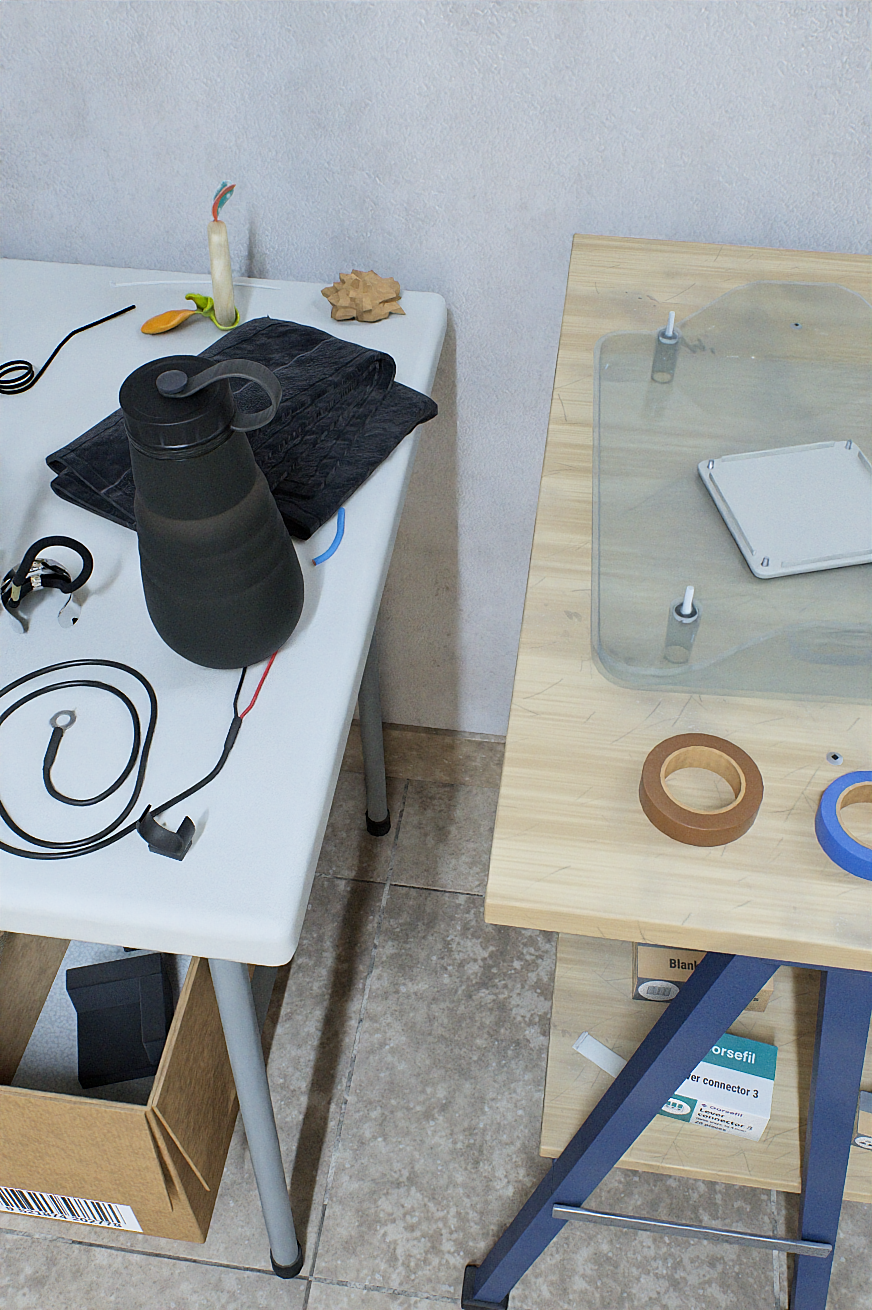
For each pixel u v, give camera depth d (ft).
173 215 3.587
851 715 2.205
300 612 2.494
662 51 3.069
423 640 4.758
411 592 4.577
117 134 3.429
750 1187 4.221
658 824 2.033
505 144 3.296
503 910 1.964
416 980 4.728
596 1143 2.891
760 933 1.917
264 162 3.429
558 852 2.013
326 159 3.397
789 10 2.960
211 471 2.143
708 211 3.352
